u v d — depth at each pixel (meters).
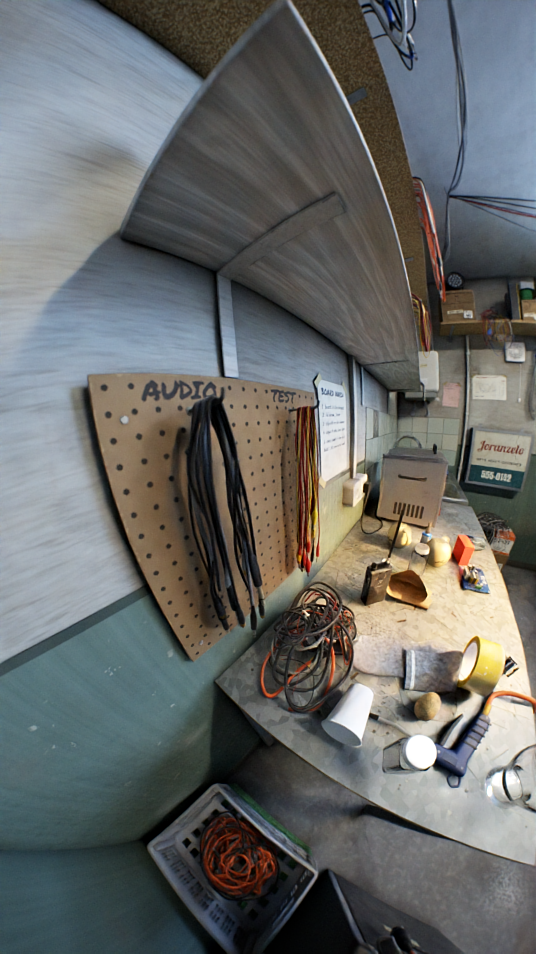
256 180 0.068
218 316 0.216
